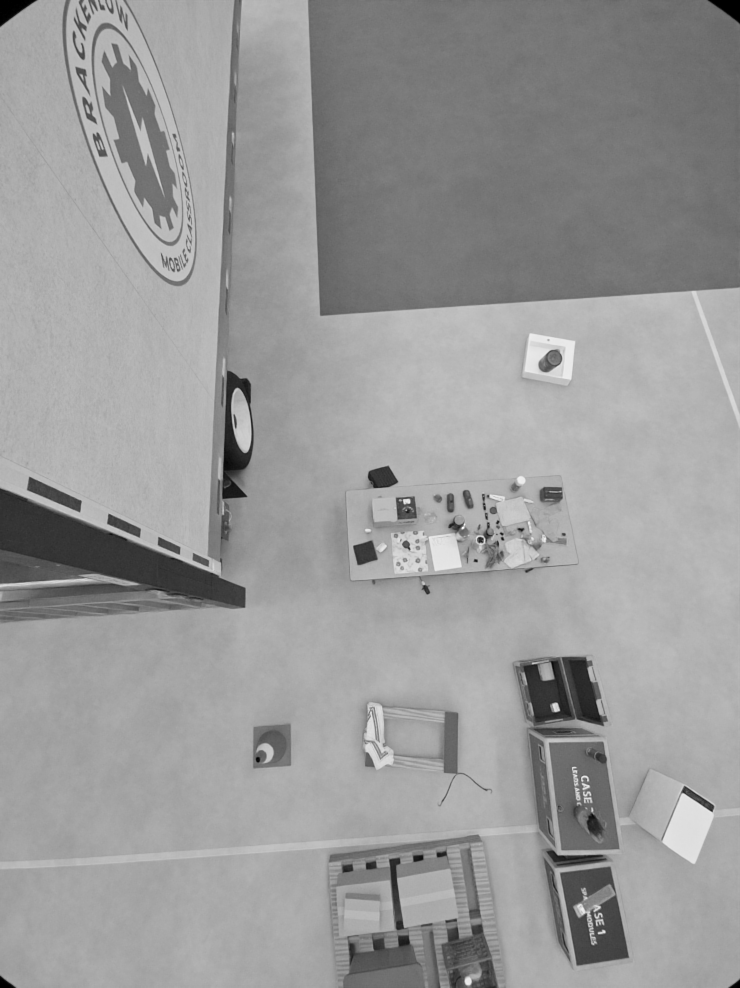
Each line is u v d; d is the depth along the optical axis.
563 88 6.255
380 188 5.738
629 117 6.056
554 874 3.282
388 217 5.586
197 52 3.619
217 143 4.008
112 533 1.987
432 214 5.588
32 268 1.604
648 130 5.975
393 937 3.290
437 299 5.192
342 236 5.506
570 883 3.228
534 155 5.868
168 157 2.890
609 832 3.218
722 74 6.329
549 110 6.123
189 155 3.278
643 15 6.780
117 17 2.315
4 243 1.483
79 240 1.891
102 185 2.096
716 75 6.320
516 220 5.535
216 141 3.982
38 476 1.557
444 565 3.517
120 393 2.127
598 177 5.730
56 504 1.637
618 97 6.182
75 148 1.906
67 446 1.725
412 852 3.461
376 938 3.302
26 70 1.616
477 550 3.450
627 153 5.850
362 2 6.947
